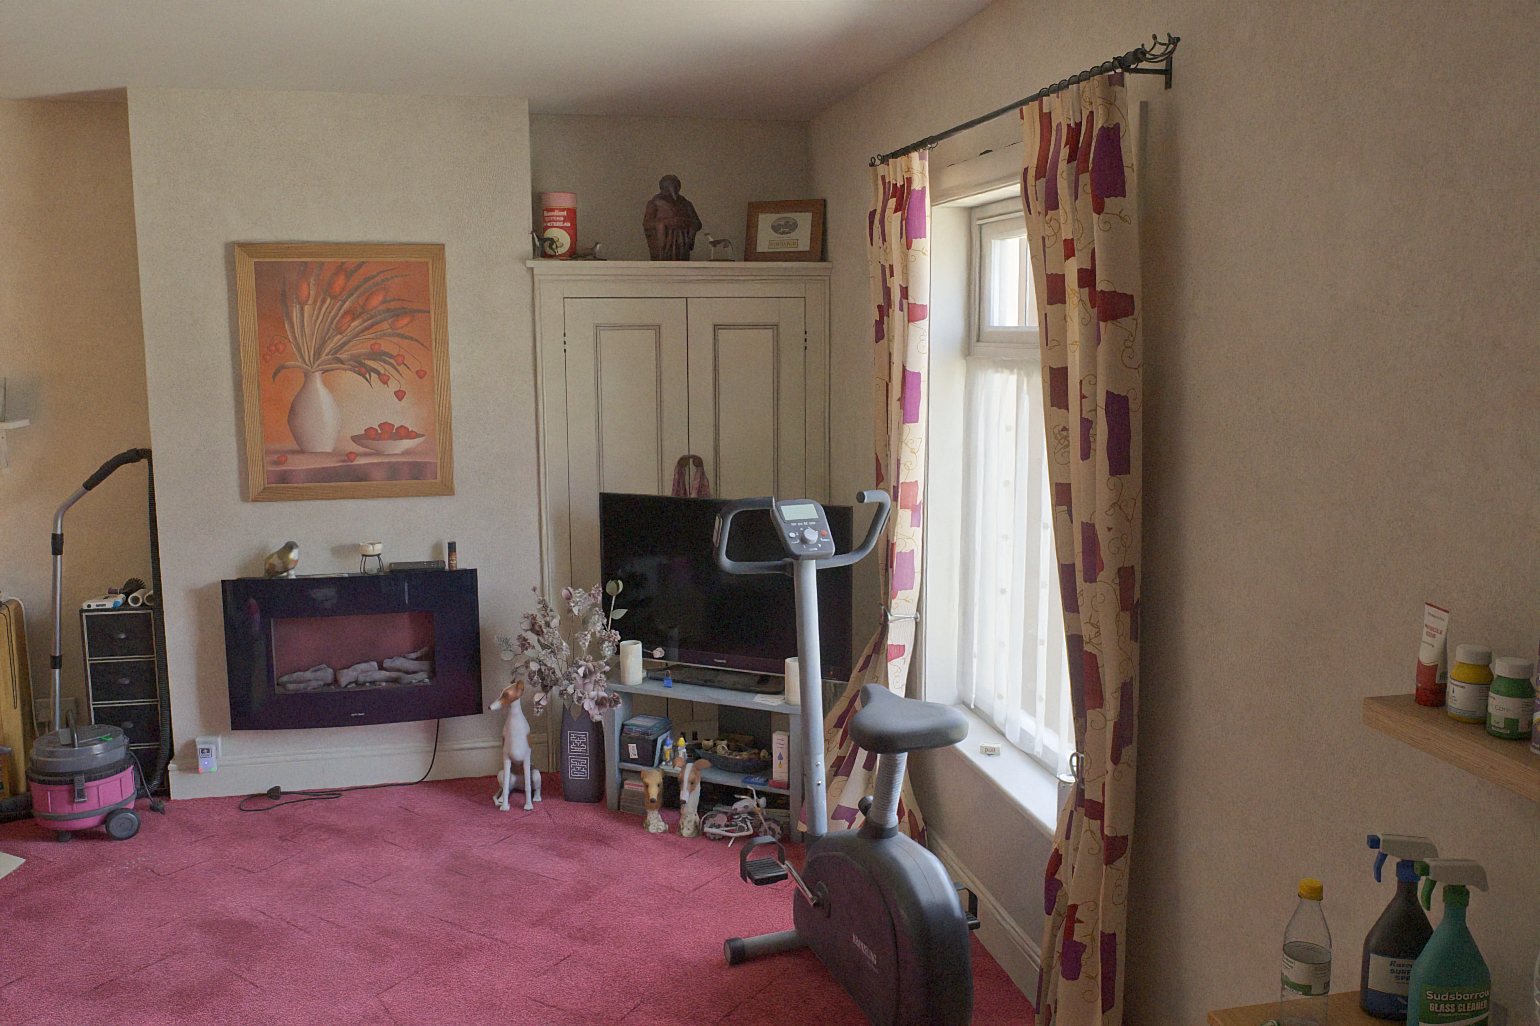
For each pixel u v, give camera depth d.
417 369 4.859
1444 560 1.883
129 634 4.829
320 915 3.928
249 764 4.925
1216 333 2.453
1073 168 2.661
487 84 4.559
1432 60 1.868
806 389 5.209
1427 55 1.877
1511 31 1.721
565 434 5.022
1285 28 2.206
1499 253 1.758
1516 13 1.711
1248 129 2.325
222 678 4.875
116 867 4.279
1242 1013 1.850
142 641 4.841
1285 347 2.242
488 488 4.996
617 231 5.316
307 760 4.970
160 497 4.738
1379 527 2.020
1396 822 2.004
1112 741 2.631
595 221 5.291
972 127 3.353
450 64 4.205
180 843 4.479
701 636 4.727
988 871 3.707
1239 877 2.440
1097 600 2.632
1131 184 2.557
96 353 4.947
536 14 3.537
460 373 4.913
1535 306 1.701
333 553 4.902
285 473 4.806
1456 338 1.843
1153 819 2.756
